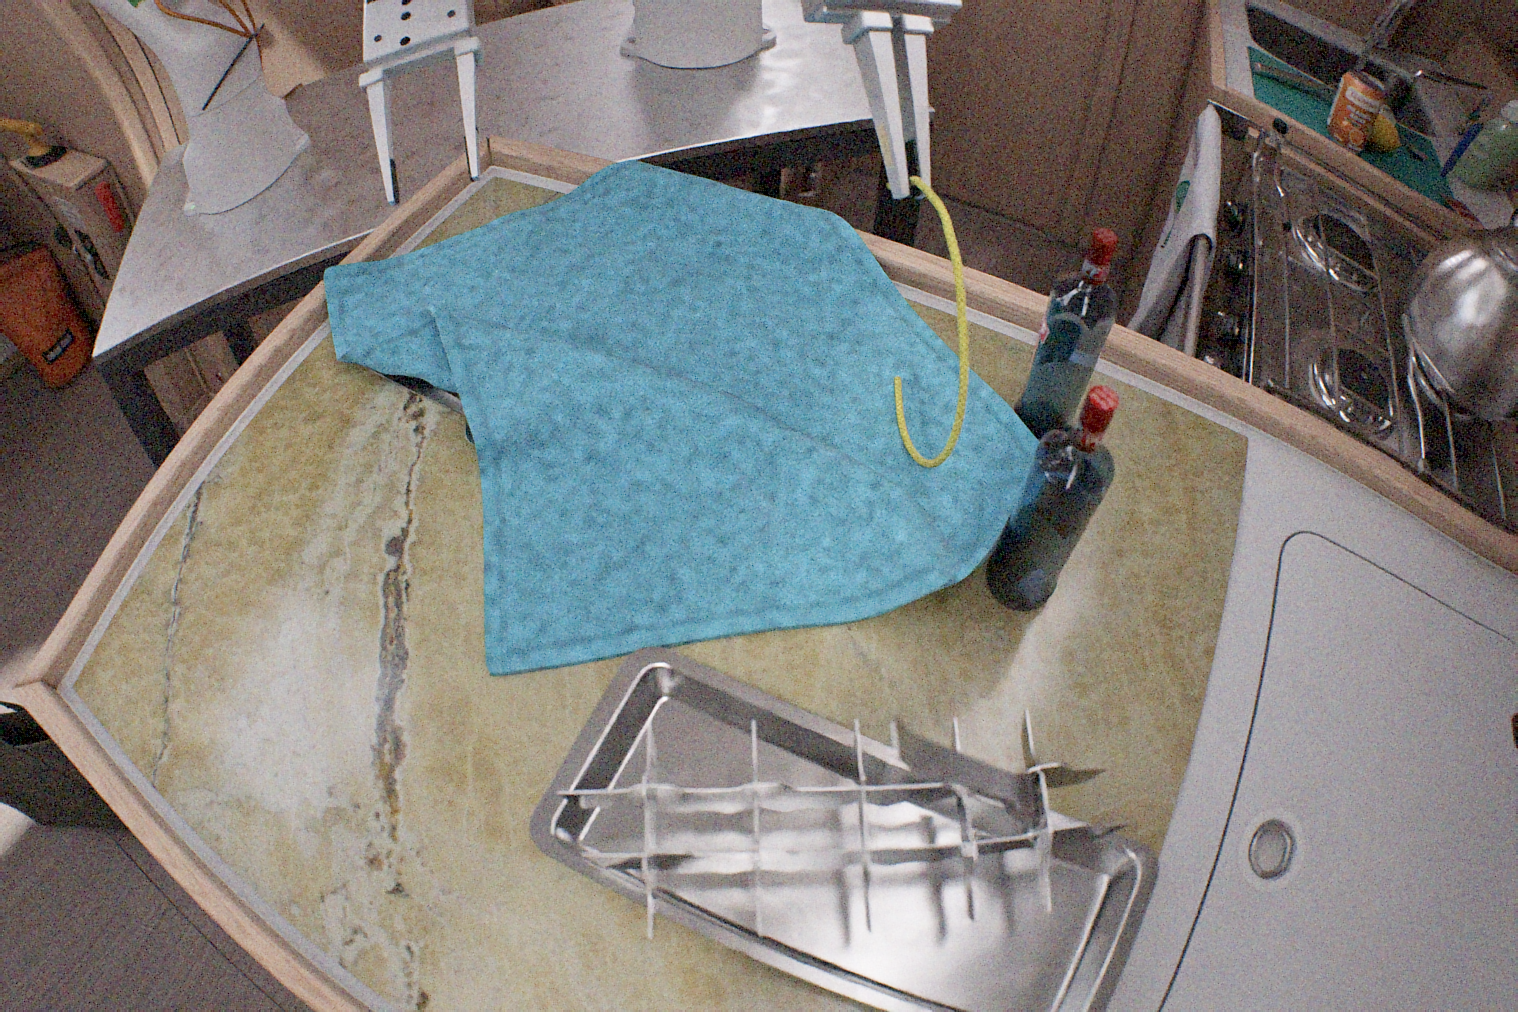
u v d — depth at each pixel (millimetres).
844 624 479
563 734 439
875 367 580
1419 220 818
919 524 475
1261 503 534
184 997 1013
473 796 417
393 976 356
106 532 1545
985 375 585
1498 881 369
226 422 547
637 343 589
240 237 778
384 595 481
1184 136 1356
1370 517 529
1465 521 505
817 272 628
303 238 766
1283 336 702
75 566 1487
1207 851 402
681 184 664
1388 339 668
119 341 698
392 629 469
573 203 677
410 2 503
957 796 393
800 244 635
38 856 1118
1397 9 1050
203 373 1644
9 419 1750
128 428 1722
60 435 1713
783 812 419
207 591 476
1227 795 420
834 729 418
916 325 604
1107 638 475
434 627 471
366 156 849
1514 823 388
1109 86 1694
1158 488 535
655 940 380
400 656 460
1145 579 497
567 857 378
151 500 494
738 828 413
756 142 859
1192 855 402
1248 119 882
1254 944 365
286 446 542
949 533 508
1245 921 375
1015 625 480
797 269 630
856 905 392
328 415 558
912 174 459
